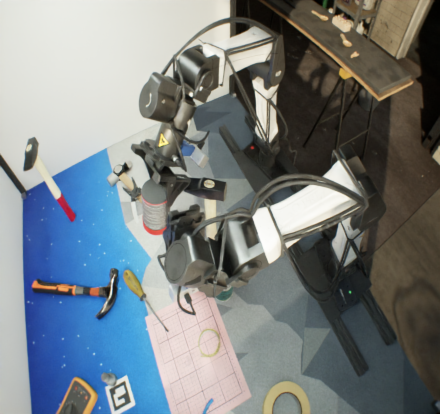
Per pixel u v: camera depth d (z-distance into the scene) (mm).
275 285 795
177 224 493
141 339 727
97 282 816
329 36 1557
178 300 473
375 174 1931
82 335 729
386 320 684
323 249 796
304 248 852
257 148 1018
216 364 687
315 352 688
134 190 950
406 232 1660
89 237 900
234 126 1153
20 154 912
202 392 651
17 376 614
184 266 388
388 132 2174
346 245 525
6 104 776
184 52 496
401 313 1387
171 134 524
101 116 1015
